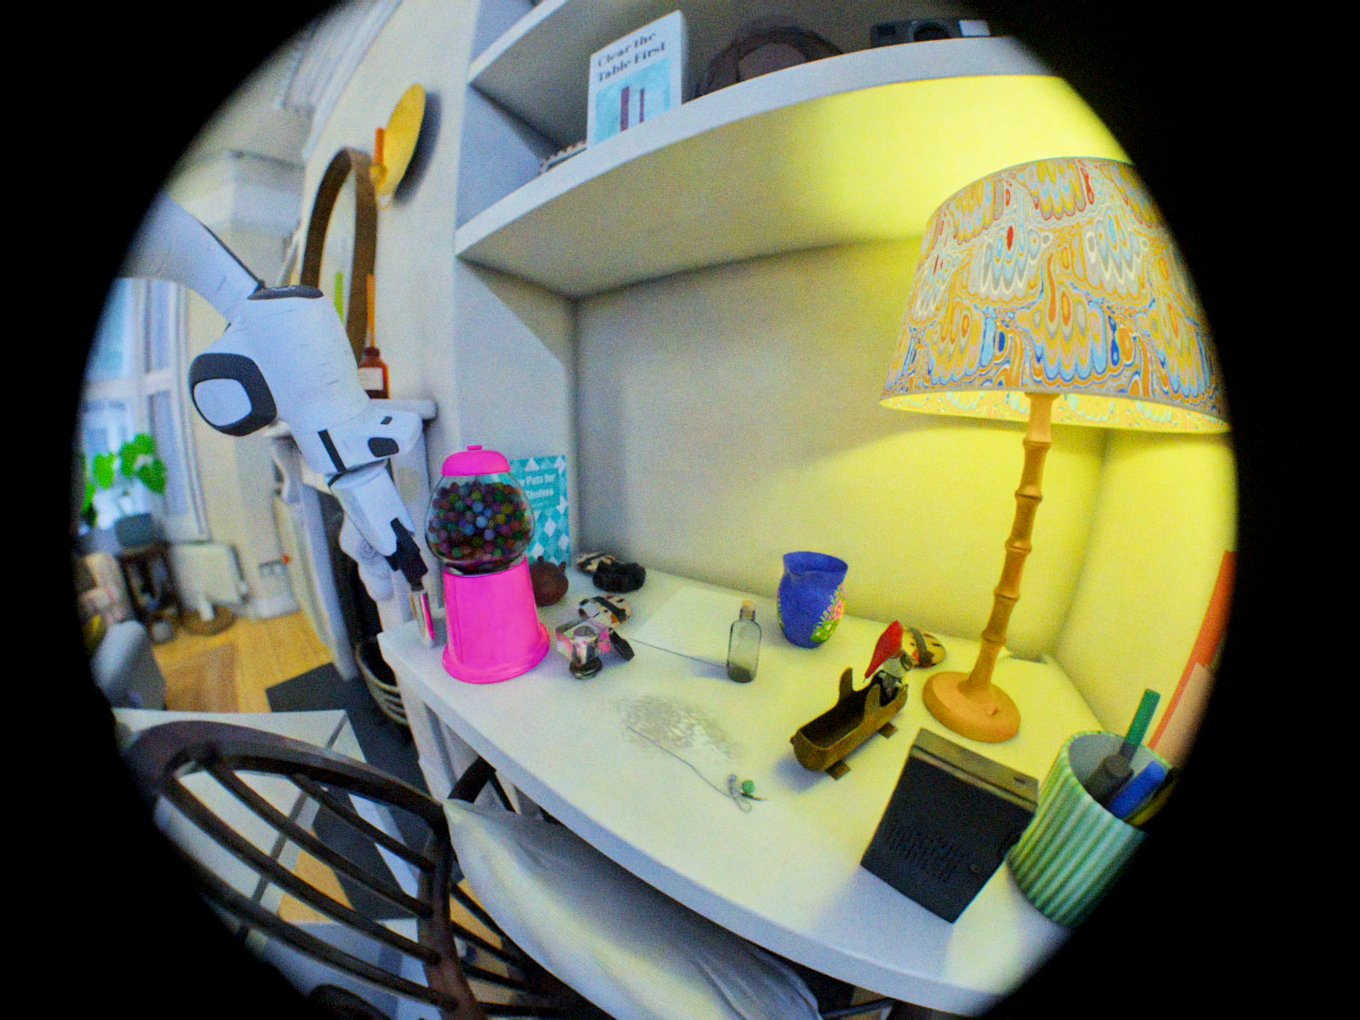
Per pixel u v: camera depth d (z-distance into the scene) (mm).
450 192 491
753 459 617
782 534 613
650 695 398
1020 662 401
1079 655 339
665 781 288
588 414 797
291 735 325
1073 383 157
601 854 348
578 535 877
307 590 1428
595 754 315
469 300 551
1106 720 257
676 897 219
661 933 226
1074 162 136
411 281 595
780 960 333
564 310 739
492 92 466
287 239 1514
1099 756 165
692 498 695
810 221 421
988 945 126
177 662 1212
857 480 532
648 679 426
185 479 1512
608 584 655
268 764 162
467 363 569
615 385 743
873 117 230
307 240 919
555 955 196
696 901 208
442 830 318
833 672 429
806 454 567
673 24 313
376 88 628
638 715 367
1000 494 424
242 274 264
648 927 229
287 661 1450
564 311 740
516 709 367
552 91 483
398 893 208
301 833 156
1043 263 164
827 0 285
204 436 1520
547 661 456
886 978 136
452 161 478
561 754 313
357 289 678
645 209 419
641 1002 164
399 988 129
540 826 356
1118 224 126
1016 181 170
